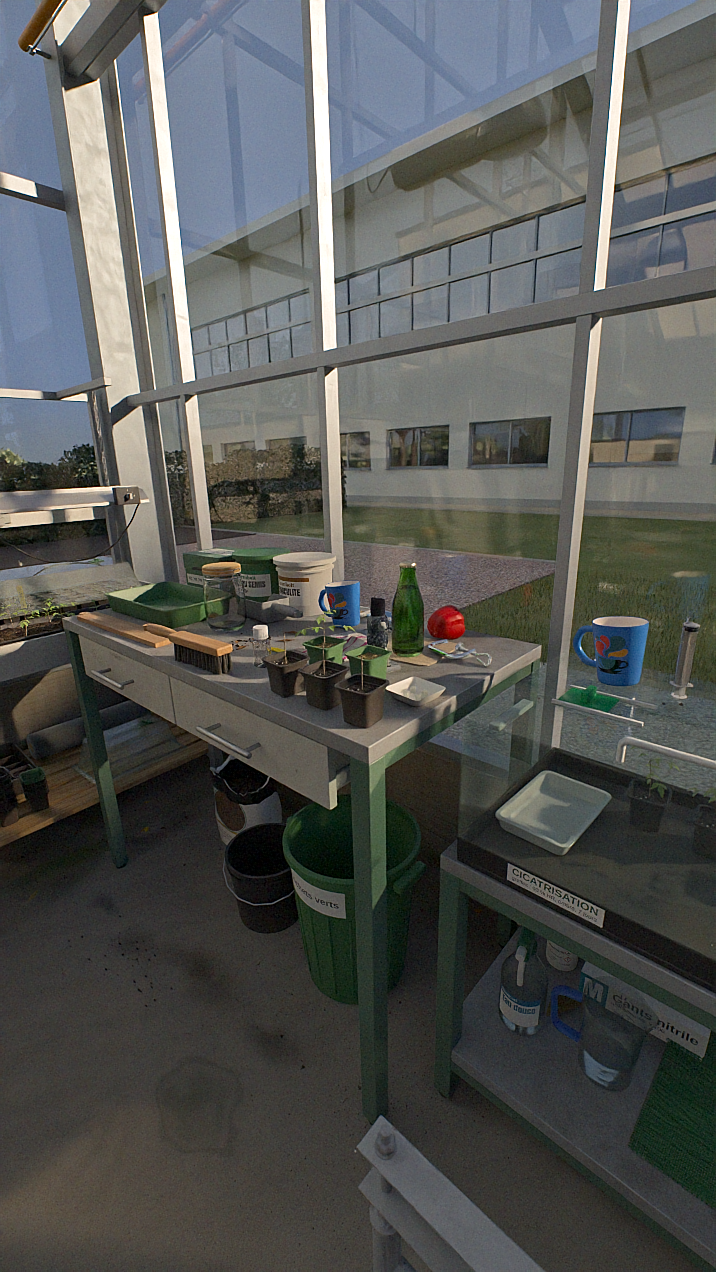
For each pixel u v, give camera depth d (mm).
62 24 1872
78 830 2016
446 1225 480
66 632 1559
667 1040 1063
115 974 1430
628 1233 913
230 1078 1175
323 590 1413
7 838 1673
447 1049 1073
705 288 919
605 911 760
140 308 2240
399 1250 583
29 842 1956
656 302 978
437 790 1625
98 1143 1062
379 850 873
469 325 1215
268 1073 1184
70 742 2169
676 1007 720
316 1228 933
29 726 2316
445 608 1262
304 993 1365
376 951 928
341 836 1495
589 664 998
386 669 1008
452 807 1601
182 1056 1223
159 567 2555
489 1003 1159
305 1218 947
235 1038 1260
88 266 2041
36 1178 1009
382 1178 549
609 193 1005
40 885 1748
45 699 2345
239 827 1791
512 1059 1047
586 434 1136
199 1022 1299
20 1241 922
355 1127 1080
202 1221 945
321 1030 1273
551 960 1237
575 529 1190
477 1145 1045
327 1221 942
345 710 862
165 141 1790
